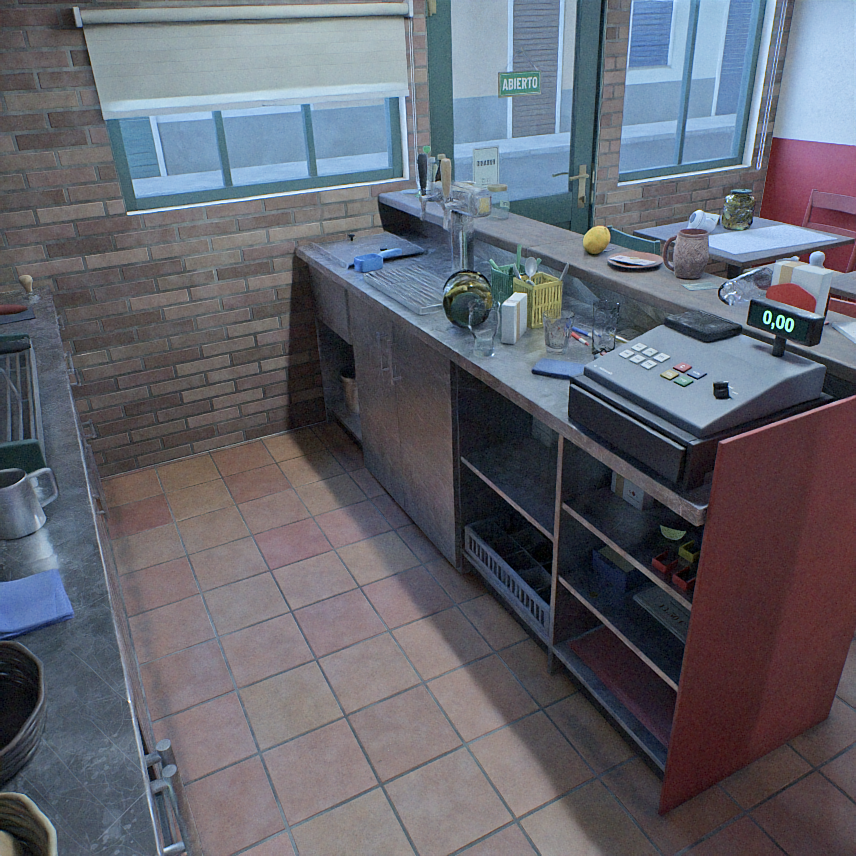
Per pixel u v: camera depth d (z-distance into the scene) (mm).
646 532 1779
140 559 2782
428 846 1749
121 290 3043
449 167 2384
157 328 3172
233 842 1777
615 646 2122
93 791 898
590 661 2074
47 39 2597
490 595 2525
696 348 1607
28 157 2711
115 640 1127
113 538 2909
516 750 1974
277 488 3190
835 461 1502
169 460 3442
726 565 1470
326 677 2230
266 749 2011
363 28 3054
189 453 3471
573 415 1678
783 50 4145
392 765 1948
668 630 1819
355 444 3511
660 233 3840
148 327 3153
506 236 2546
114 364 3150
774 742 1923
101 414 3209
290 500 3101
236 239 3175
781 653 1737
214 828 1811
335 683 2206
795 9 4055
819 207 4216
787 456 1414
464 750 1981
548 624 2148
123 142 2885
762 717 1829
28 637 1140
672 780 1741
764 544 1505
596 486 1948
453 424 2338
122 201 2914
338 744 2013
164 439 3387
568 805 1828
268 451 3488
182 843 1235
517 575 2274
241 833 1797
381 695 2158
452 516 2512
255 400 3521
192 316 3223
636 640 1794
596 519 1835
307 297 3431
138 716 1594
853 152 3964
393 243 3183
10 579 1269
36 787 906
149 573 2705
